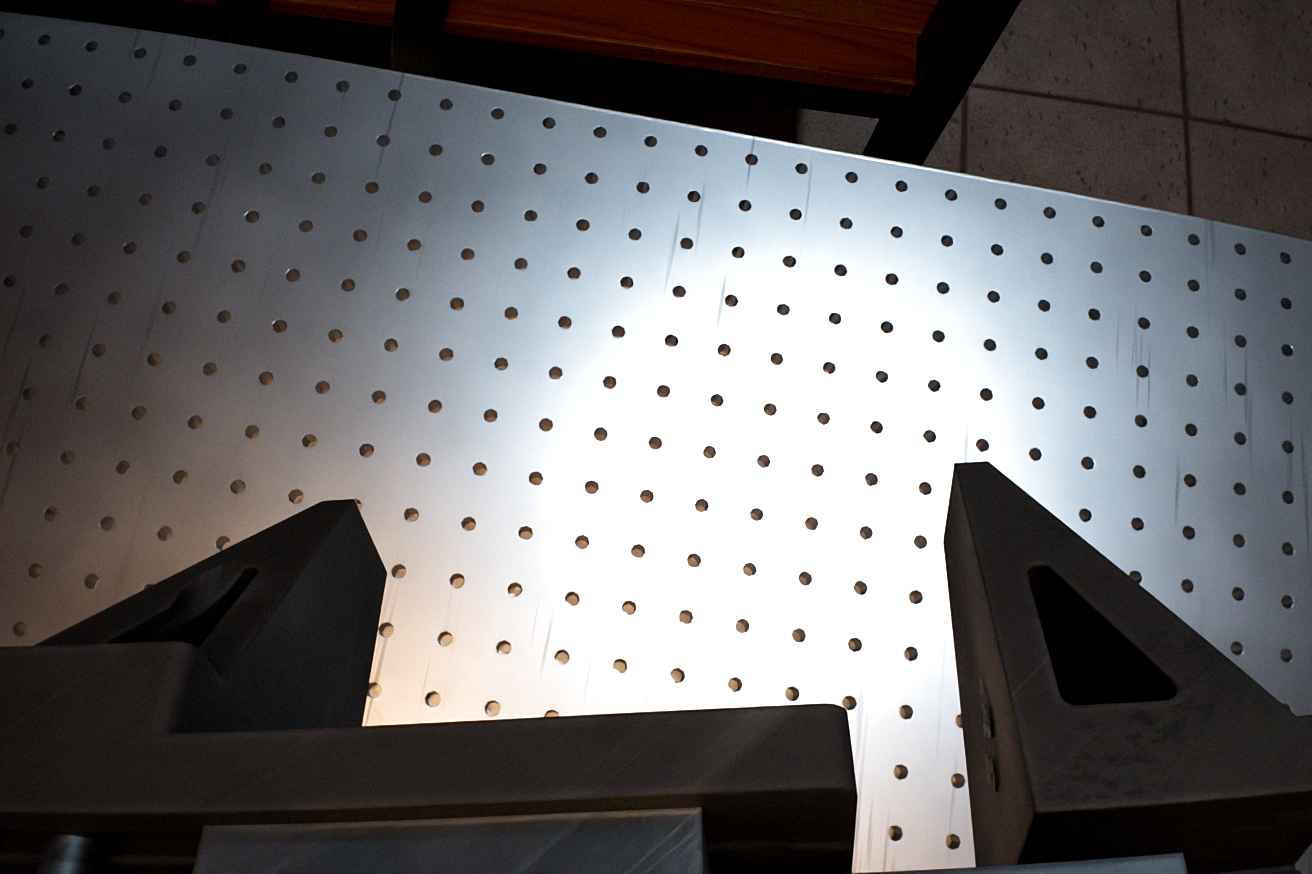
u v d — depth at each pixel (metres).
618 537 0.527
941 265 0.579
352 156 0.566
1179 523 0.553
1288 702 0.533
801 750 0.092
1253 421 0.571
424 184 0.566
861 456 0.548
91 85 0.565
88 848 0.097
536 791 0.091
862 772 0.508
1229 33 1.590
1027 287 0.580
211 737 0.097
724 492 0.537
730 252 0.570
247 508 0.515
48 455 0.514
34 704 0.100
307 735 0.096
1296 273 0.596
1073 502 0.551
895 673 0.521
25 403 0.519
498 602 0.514
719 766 0.091
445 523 0.521
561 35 0.865
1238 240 0.598
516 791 0.091
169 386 0.527
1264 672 0.536
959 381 0.562
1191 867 0.124
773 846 0.097
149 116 0.563
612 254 0.564
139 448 0.518
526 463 0.532
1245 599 0.545
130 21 0.898
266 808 0.092
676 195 0.576
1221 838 0.118
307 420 0.529
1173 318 0.582
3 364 0.523
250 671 0.114
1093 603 0.128
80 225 0.544
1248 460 0.565
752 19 0.883
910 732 0.514
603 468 0.535
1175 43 1.575
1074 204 0.595
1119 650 0.127
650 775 0.091
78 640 0.118
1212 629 0.540
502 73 1.114
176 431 0.522
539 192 0.570
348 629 0.143
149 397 0.525
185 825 0.094
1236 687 0.119
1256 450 0.567
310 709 0.129
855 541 0.536
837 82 0.888
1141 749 0.115
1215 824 0.116
